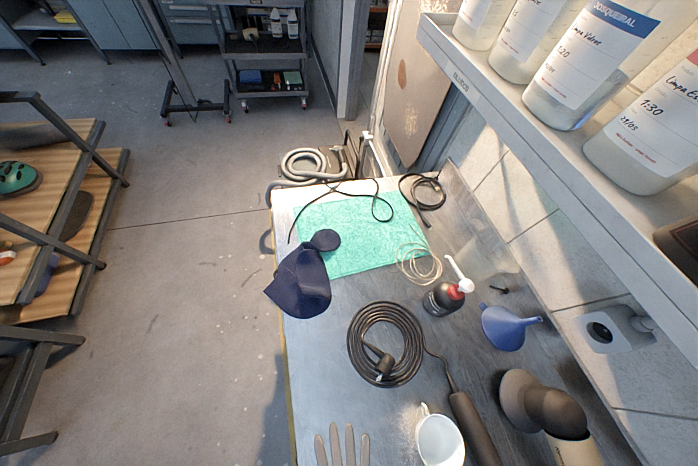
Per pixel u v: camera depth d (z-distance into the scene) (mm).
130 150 1986
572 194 254
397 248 699
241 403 1190
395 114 1084
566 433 416
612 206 223
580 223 251
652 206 255
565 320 545
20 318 1195
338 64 2072
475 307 633
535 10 313
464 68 371
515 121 303
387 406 502
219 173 1949
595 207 236
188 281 1475
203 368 1250
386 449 466
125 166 1804
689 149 214
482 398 526
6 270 1073
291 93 2290
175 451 1078
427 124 856
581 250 492
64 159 1427
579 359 522
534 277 603
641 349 425
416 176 870
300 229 701
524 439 495
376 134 1488
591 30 253
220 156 2048
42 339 1070
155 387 1190
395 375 528
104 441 1073
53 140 1447
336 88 2304
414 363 543
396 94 1045
